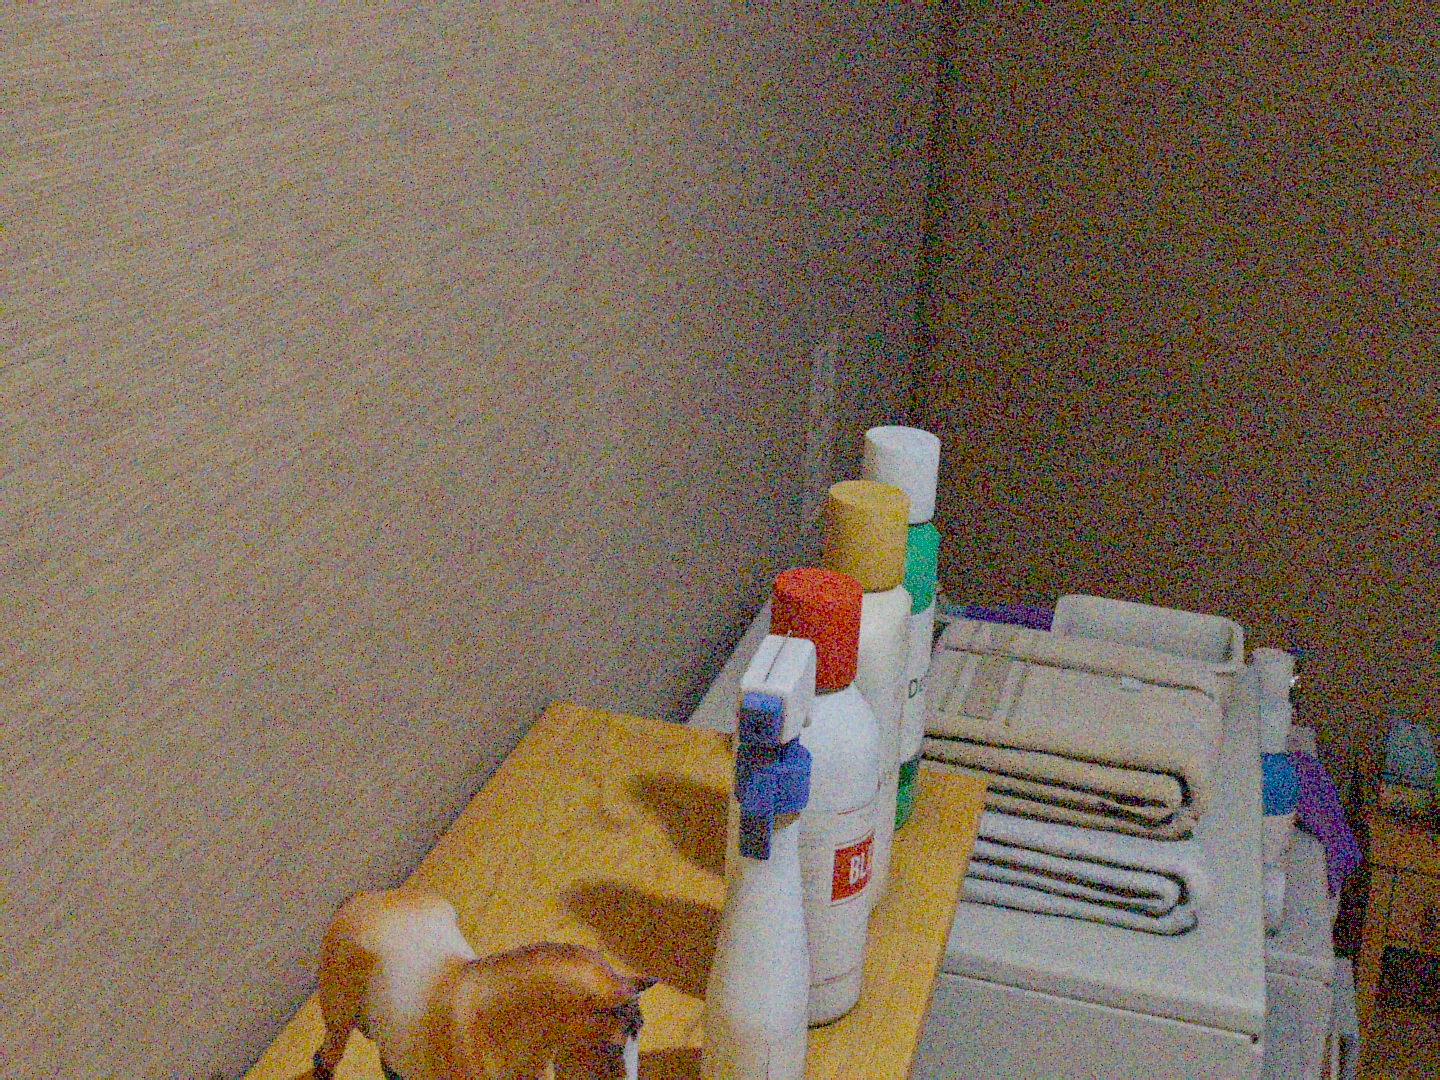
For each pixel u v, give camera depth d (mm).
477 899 1108
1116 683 1524
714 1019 897
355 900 834
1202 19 2787
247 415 872
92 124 724
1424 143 2751
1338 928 2997
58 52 698
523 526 1264
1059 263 2913
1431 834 2697
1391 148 2763
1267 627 2960
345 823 1033
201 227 812
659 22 1437
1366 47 2742
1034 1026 1386
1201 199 2843
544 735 1311
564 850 1168
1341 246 2810
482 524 1188
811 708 915
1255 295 2854
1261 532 2930
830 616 970
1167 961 1387
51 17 691
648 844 1182
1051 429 2972
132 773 808
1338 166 2786
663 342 1551
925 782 1287
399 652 1080
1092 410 2951
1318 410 2869
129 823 810
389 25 972
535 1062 751
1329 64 2758
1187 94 2814
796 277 2040
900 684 1098
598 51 1304
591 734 1318
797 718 866
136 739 808
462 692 1187
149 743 819
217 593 863
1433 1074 2745
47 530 726
